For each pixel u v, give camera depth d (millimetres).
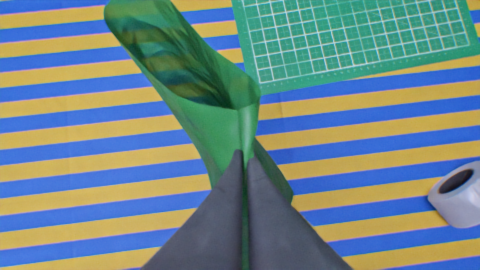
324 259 78
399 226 592
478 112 631
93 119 606
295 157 606
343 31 647
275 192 111
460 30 655
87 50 627
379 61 639
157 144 603
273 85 625
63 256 567
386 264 581
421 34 651
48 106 608
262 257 81
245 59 631
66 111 607
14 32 628
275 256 80
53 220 576
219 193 111
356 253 582
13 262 563
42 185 585
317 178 601
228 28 643
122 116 609
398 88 634
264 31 642
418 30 652
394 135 619
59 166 591
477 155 617
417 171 609
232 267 79
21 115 603
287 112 620
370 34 647
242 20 644
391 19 654
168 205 586
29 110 605
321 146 611
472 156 617
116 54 628
